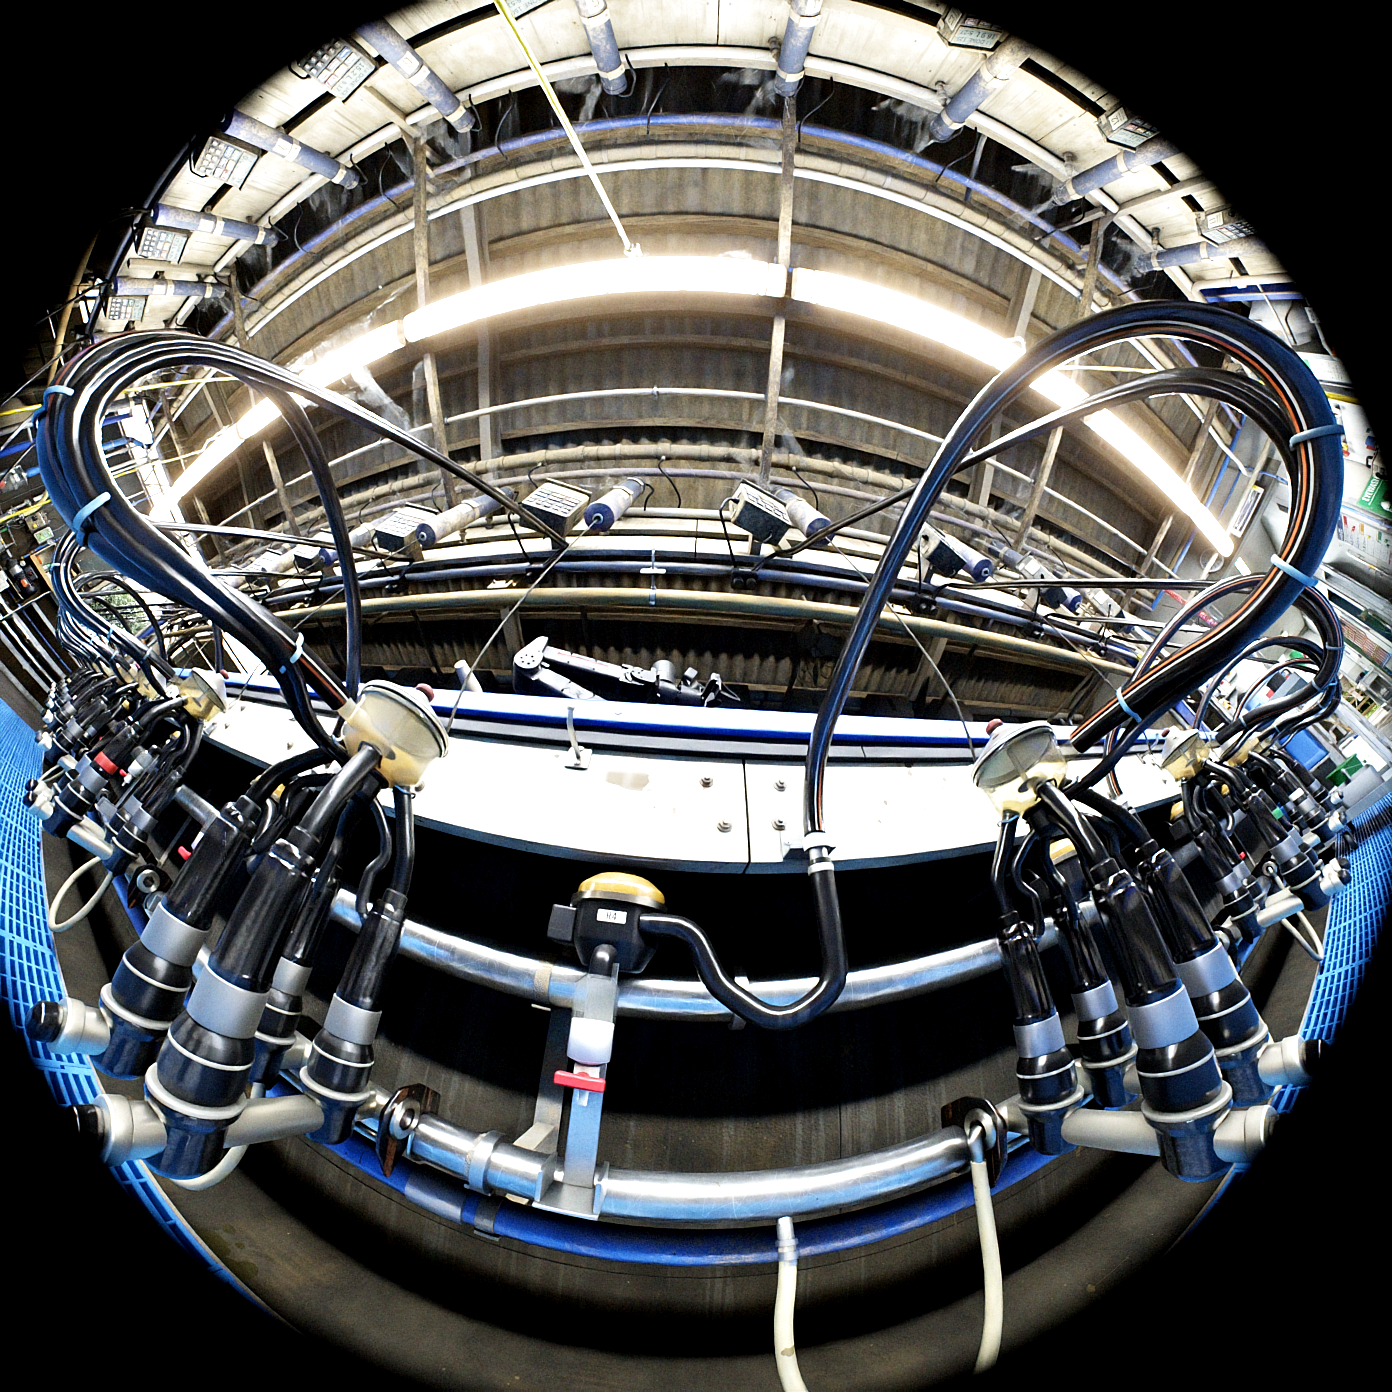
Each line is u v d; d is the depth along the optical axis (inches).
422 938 13.74
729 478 66.98
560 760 19.37
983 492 69.47
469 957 13.57
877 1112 9.99
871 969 13.80
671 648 122.27
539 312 58.03
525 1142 7.61
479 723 20.61
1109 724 6.91
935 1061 11.63
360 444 77.19
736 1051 14.35
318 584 47.81
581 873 23.41
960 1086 9.73
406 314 48.94
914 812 16.82
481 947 14.29
